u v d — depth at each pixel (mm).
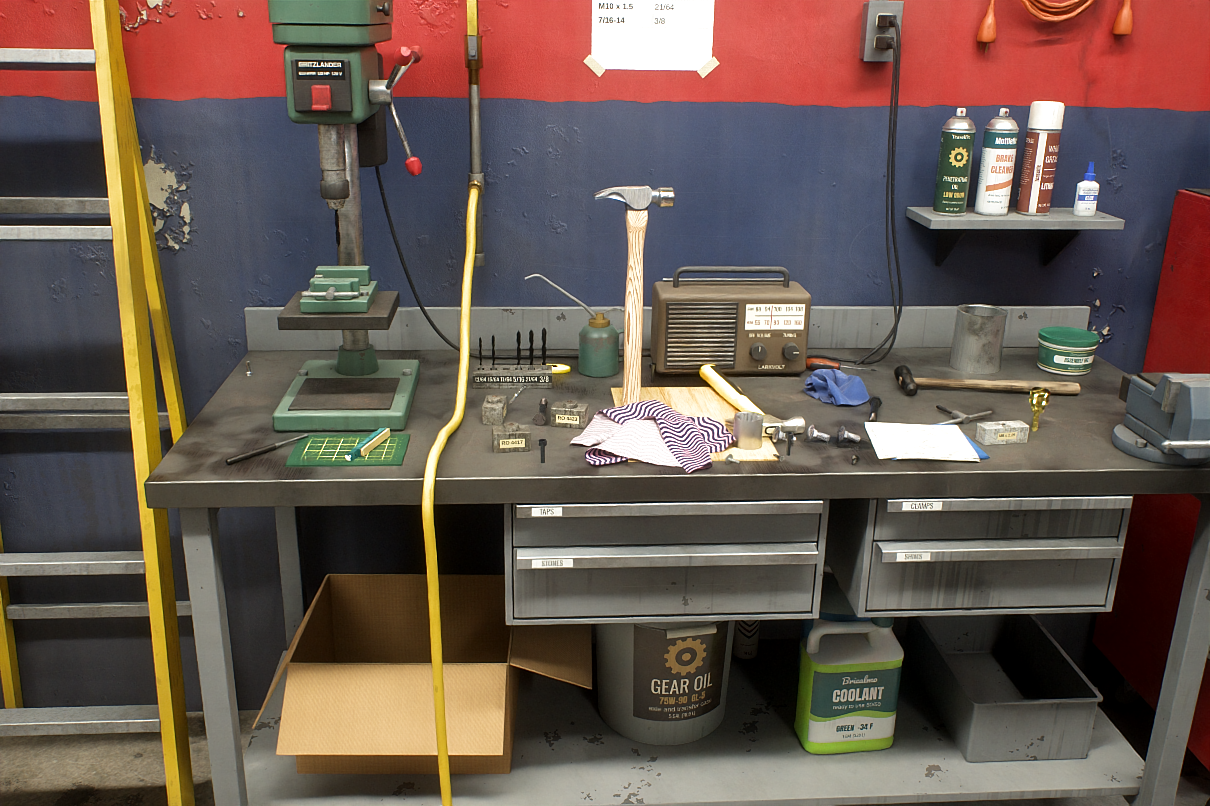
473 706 1969
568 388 2111
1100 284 2431
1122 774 2120
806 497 1752
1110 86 2289
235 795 1893
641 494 1729
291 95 1746
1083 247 2400
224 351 2340
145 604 2471
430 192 2260
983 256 2391
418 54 1904
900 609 1879
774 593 1840
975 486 1767
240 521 2471
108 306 2290
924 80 2257
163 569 2079
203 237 2258
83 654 2553
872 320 2381
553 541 1779
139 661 2569
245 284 2296
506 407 1967
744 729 2233
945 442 1852
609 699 2203
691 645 2096
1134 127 2321
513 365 2136
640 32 2185
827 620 2297
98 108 2161
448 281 2324
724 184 2298
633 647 2110
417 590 2333
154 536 2045
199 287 2291
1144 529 2458
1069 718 2125
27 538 2448
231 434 1855
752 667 2446
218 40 2135
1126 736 2595
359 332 2039
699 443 1808
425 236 2290
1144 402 1835
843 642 2143
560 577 1801
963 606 1875
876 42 2169
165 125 2180
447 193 2264
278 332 2296
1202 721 2252
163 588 2073
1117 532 1848
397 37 2157
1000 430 1862
